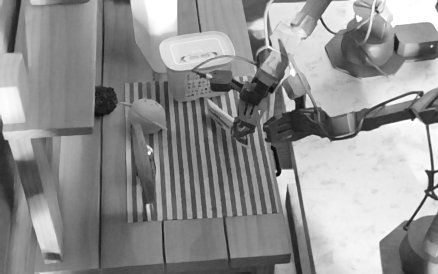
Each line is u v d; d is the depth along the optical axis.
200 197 1.669
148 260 1.553
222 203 1.658
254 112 1.656
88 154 1.758
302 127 1.526
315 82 1.908
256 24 2.884
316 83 1.906
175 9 2.150
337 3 2.142
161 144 1.780
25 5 1.464
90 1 1.474
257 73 1.628
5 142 1.405
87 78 1.317
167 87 1.919
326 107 1.845
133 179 1.704
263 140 1.792
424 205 1.634
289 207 2.464
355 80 1.915
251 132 1.691
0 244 1.310
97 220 1.624
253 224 1.620
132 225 1.616
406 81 1.913
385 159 1.727
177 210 1.643
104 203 1.657
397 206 1.631
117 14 2.132
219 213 1.638
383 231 1.584
